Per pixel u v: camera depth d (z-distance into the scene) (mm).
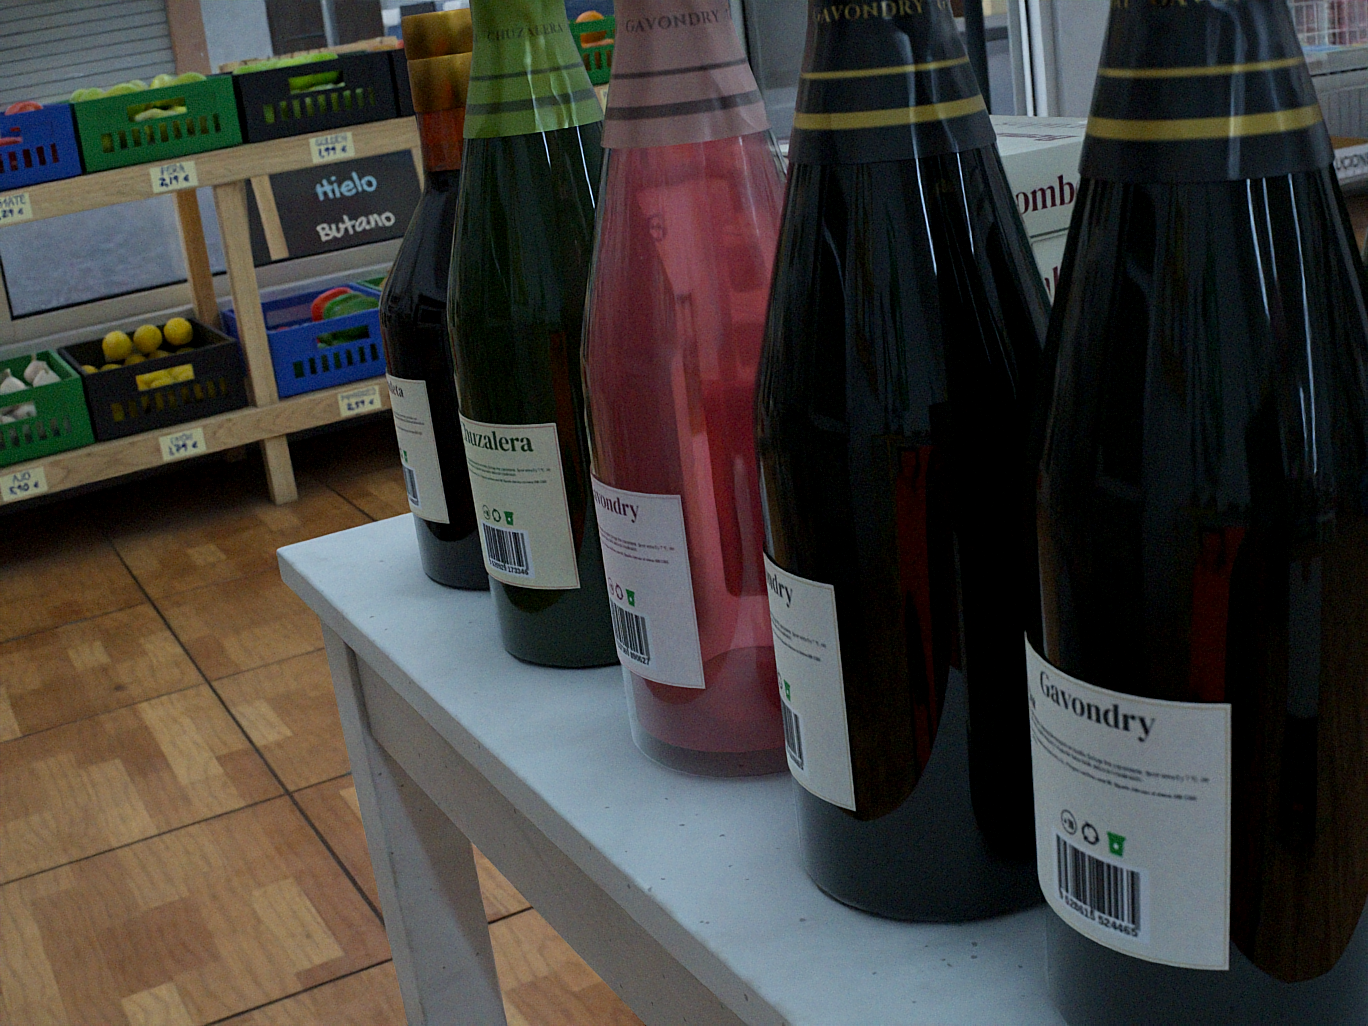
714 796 528
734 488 506
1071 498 339
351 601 740
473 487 641
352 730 830
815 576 423
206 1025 1590
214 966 1690
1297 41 320
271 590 2800
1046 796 375
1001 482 404
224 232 3109
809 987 423
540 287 591
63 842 1992
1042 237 718
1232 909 346
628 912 498
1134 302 324
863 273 398
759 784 533
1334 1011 358
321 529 3096
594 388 522
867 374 399
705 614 520
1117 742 346
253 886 1843
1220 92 312
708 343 490
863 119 394
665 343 496
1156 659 334
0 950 1757
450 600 727
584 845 517
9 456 3025
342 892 1811
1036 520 353
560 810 532
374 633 699
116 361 3461
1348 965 356
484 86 592
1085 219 336
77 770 2190
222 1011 1609
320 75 3364
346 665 804
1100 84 332
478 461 627
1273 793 336
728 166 492
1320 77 5150
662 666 530
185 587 2868
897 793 431
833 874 455
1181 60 314
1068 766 361
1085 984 377
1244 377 316
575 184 592
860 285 399
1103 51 332
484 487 629
